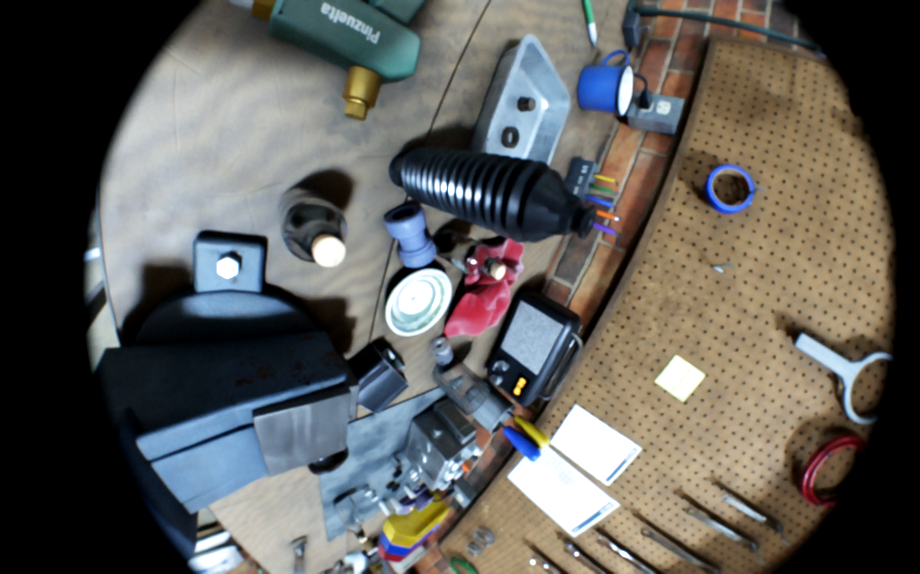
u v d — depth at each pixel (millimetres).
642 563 376
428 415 441
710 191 335
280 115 110
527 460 601
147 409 53
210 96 72
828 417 202
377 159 178
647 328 442
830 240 220
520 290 531
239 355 117
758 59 252
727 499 284
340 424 154
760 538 229
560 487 536
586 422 509
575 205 101
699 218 379
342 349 238
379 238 216
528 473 597
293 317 165
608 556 432
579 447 515
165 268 87
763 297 306
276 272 154
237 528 180
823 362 212
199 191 91
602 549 446
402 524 626
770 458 263
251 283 132
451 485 685
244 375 108
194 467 67
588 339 515
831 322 219
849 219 191
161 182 70
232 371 105
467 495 729
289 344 151
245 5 52
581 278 555
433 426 420
